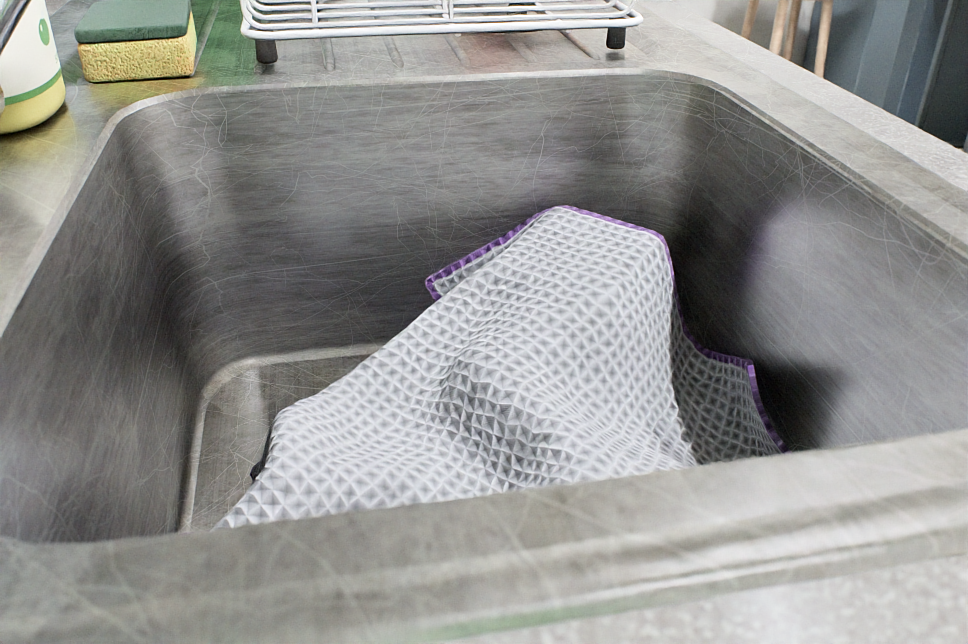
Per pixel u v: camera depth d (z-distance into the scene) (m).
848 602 0.171
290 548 0.180
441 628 0.163
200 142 0.485
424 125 0.508
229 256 0.522
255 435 0.495
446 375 0.449
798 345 0.419
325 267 0.540
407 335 0.468
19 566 0.174
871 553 0.179
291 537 0.182
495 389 0.418
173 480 0.436
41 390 0.282
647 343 0.471
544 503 0.192
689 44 0.572
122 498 0.349
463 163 0.525
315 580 0.172
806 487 0.197
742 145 0.465
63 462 0.292
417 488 0.391
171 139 0.474
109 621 0.161
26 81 0.400
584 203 0.554
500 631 0.165
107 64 0.492
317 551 0.179
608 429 0.427
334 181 0.514
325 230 0.528
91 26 0.488
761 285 0.452
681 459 0.435
